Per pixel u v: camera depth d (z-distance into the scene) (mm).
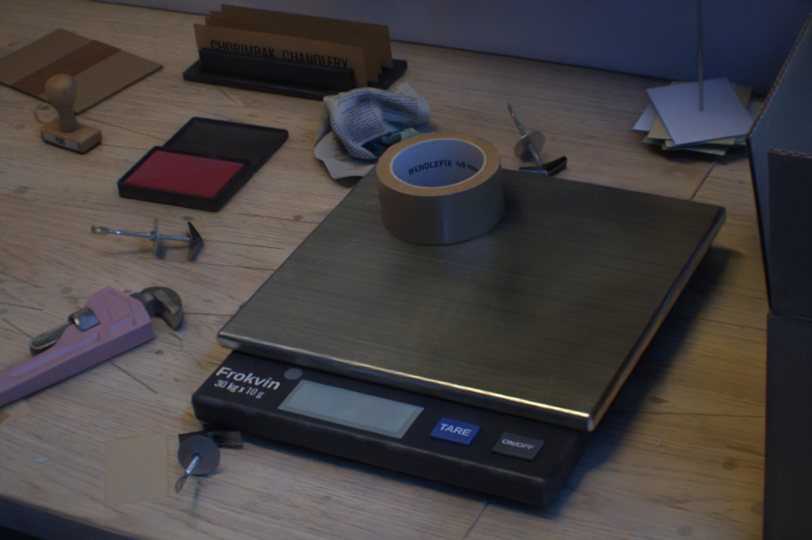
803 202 1070
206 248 1648
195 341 1530
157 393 1476
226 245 1649
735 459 1335
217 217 1690
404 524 1315
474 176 1512
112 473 1396
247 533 1324
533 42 1867
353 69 1839
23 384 1477
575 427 1326
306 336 1433
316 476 1370
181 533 1331
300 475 1372
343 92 1816
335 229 1558
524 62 1880
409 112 1757
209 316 1559
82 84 1936
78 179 1777
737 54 1763
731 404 1388
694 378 1419
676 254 1474
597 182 1673
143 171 1747
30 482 1397
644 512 1298
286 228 1662
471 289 1463
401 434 1345
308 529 1321
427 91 1850
